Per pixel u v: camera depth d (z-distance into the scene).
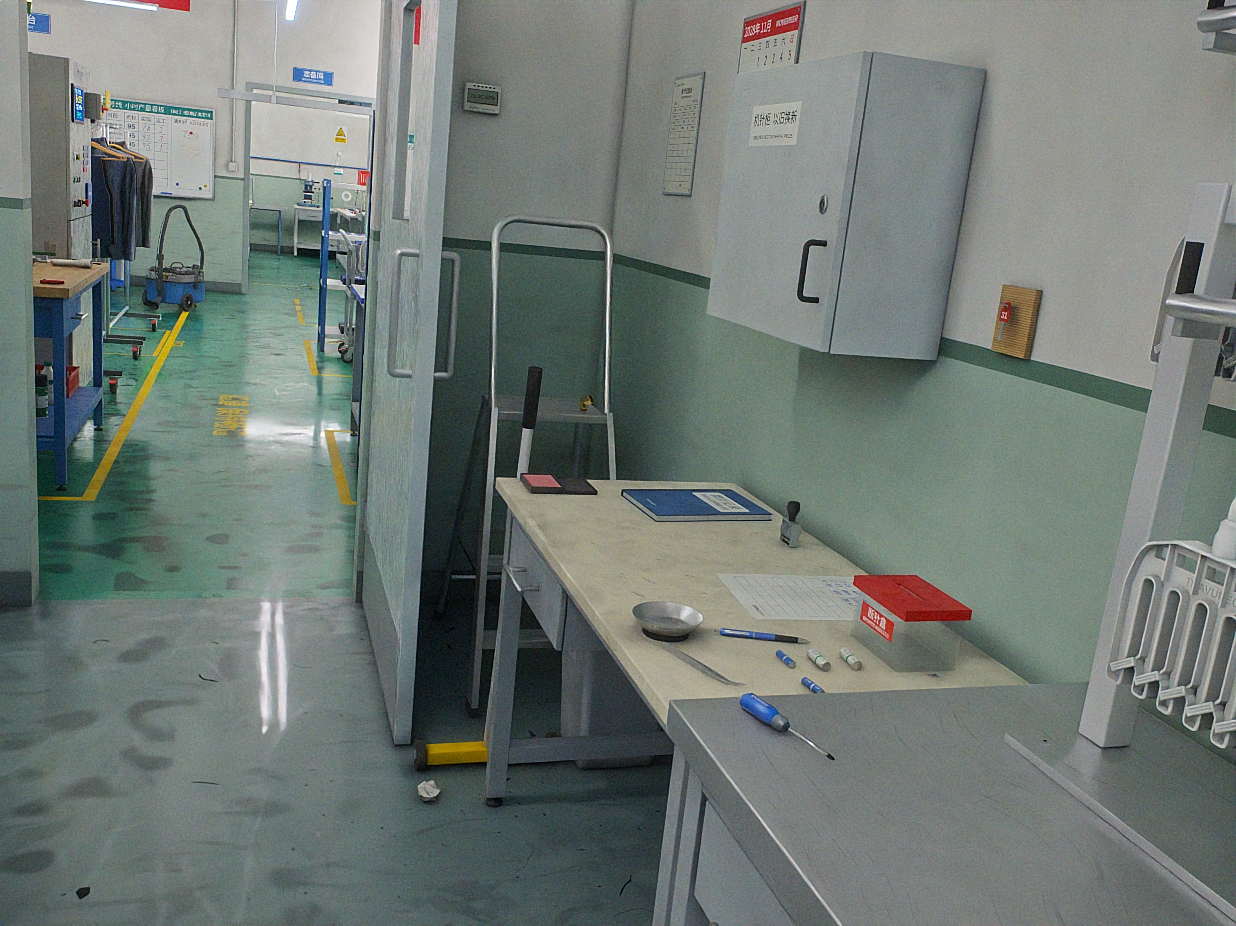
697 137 2.902
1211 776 1.218
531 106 3.429
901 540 1.945
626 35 3.460
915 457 1.910
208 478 4.899
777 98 1.957
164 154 11.317
